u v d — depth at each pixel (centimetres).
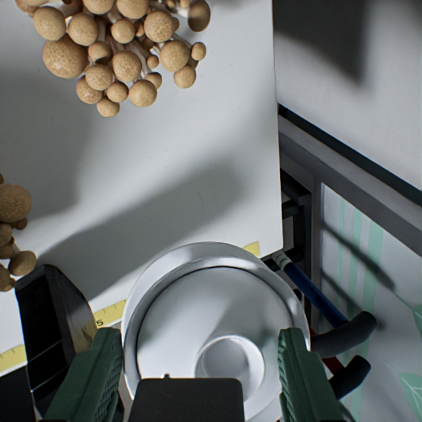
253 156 39.0
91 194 33.9
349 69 67.2
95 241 36.2
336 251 82.9
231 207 40.9
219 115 35.4
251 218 42.7
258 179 40.6
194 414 12.1
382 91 62.6
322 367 19.3
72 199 33.5
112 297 40.0
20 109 28.7
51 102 29.3
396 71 58.9
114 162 33.5
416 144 60.3
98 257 37.1
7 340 37.3
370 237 71.3
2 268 27.8
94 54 24.0
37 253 34.4
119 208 35.7
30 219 32.8
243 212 41.9
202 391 13.0
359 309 82.8
